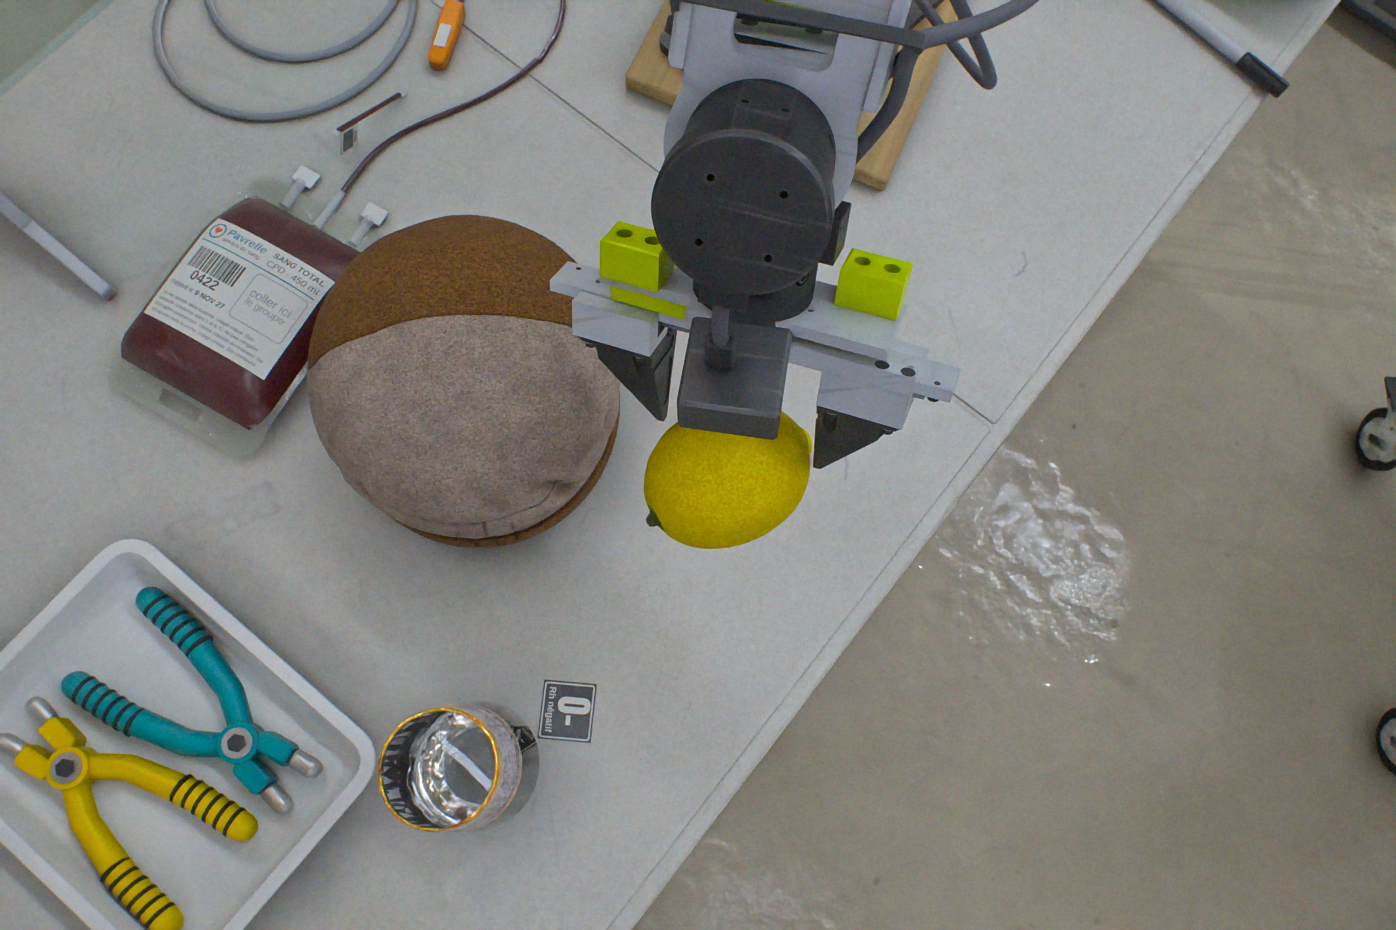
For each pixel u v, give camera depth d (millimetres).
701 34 363
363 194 783
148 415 732
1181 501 1528
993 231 799
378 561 713
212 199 776
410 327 590
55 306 749
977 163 814
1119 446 1545
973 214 802
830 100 371
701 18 360
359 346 600
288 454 729
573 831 674
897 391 473
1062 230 802
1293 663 1474
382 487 611
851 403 488
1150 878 1390
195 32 812
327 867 662
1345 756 1444
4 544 704
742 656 707
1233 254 1636
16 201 768
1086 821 1405
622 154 801
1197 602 1490
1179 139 828
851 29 340
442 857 666
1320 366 1594
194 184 779
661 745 690
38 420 727
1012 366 771
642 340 511
